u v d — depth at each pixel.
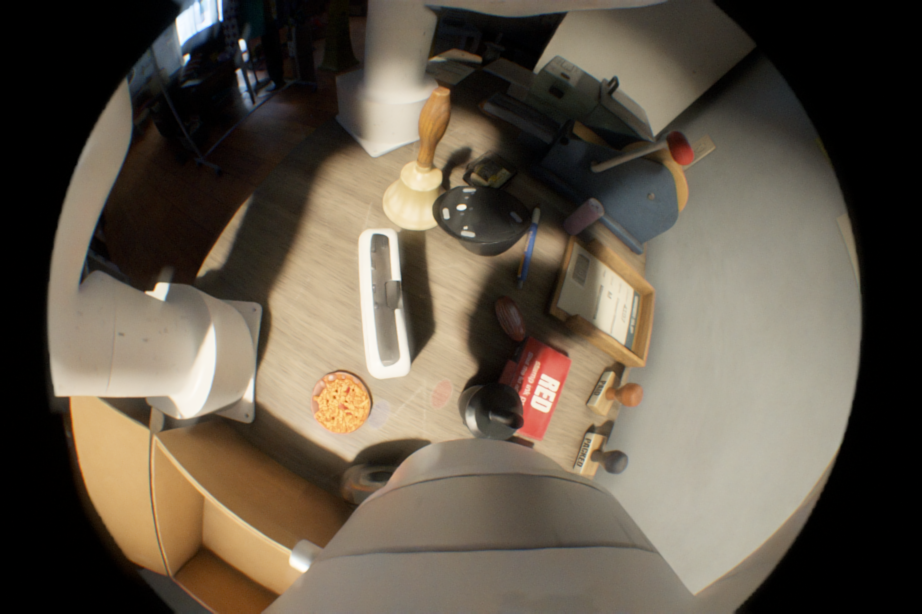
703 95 0.230
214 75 0.555
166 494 0.077
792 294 0.089
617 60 0.287
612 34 0.224
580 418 0.286
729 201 0.207
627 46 0.233
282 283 0.237
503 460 0.070
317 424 0.220
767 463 0.065
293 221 0.252
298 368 0.226
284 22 0.531
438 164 0.312
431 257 0.282
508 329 0.268
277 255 0.241
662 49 0.179
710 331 0.217
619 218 0.339
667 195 0.247
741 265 0.181
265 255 0.237
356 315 0.251
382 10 0.108
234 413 0.190
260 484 0.145
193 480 0.085
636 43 0.210
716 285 0.224
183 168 0.925
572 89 0.282
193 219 0.930
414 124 0.276
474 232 0.227
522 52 1.635
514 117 0.277
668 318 0.304
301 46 0.877
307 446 0.212
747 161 0.150
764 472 0.064
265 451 0.197
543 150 0.327
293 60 0.981
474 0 0.106
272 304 0.231
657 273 0.363
